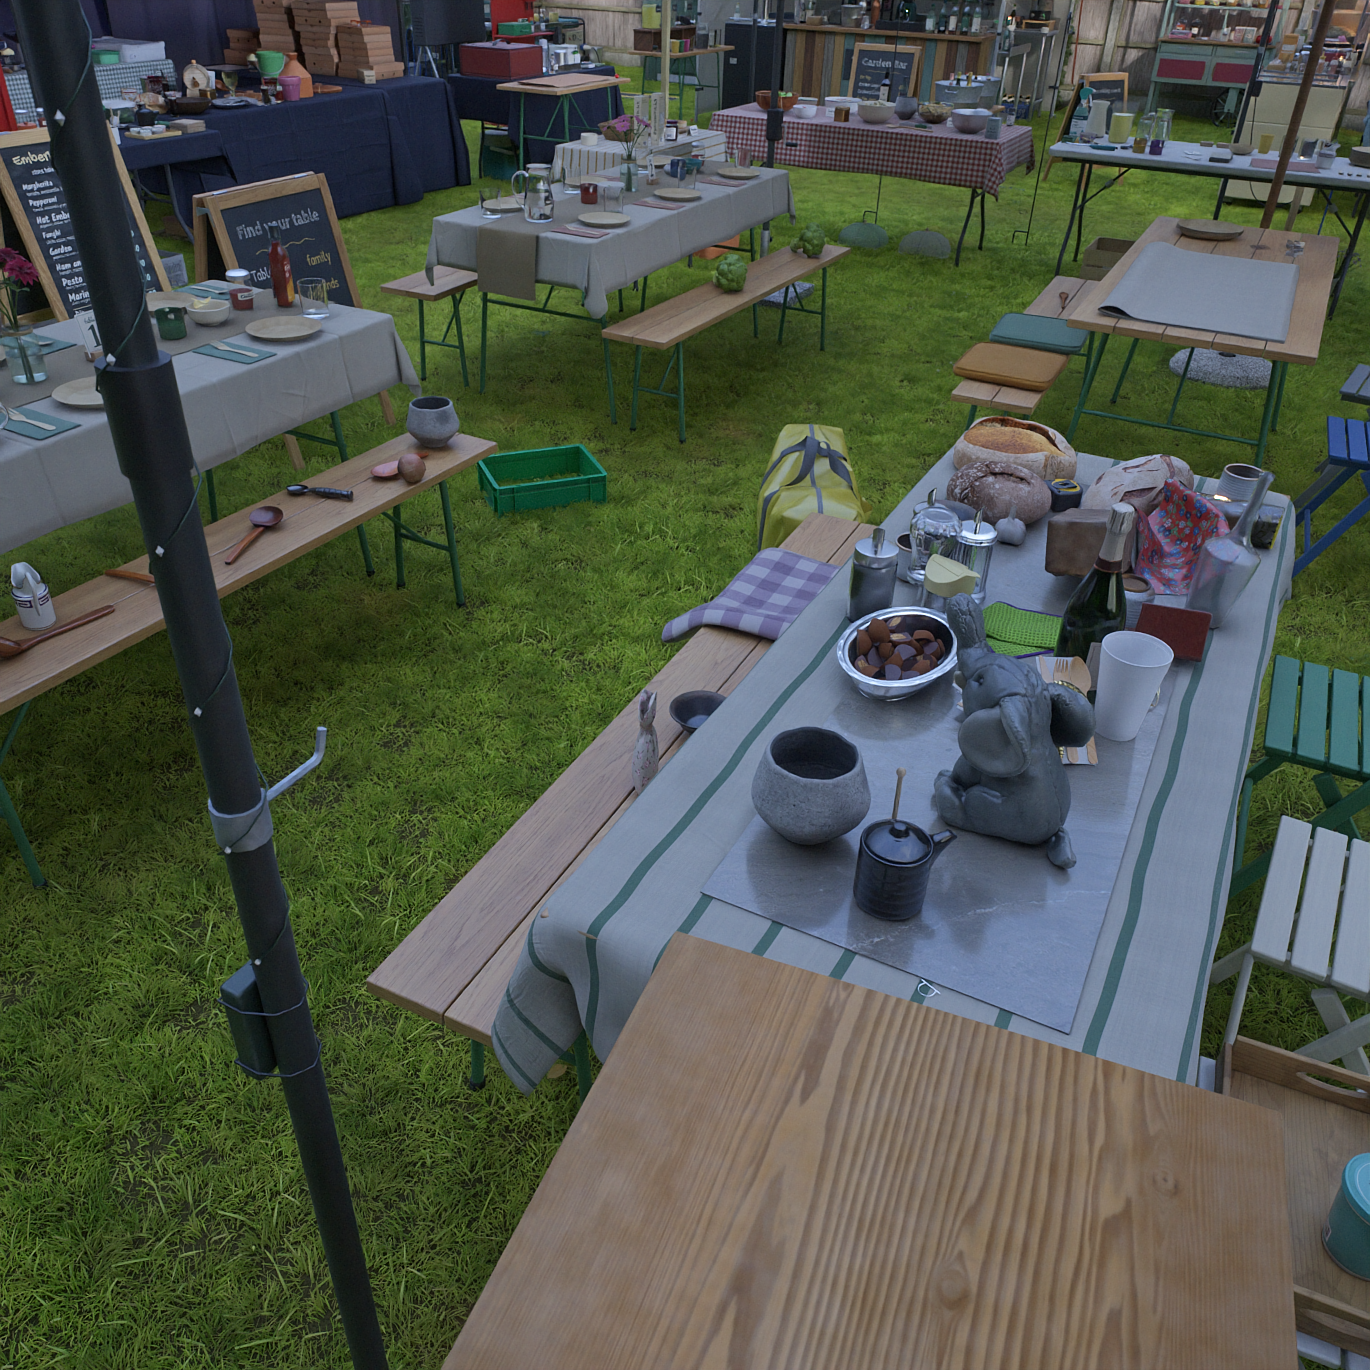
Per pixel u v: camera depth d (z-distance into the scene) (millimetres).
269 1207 1820
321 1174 966
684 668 2348
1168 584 2056
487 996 1620
